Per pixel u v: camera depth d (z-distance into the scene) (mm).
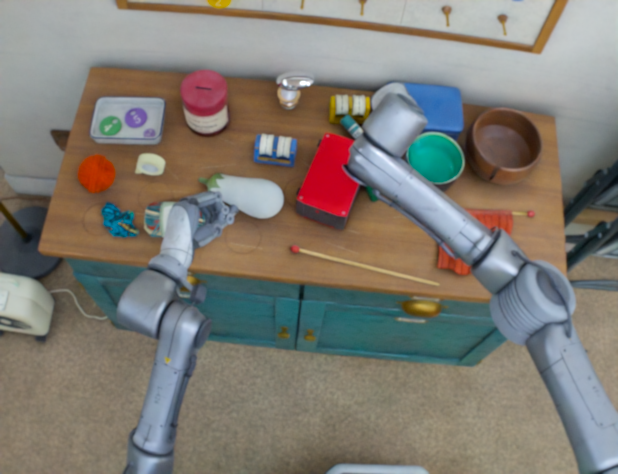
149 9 1287
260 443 1926
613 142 1587
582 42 1271
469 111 1480
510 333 969
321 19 1277
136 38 1413
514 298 952
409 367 2035
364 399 1991
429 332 1661
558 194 1408
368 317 1589
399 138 968
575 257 1624
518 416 1985
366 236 1349
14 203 2191
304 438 1937
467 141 1371
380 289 1310
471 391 2012
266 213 1300
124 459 1885
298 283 1323
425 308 1410
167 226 1090
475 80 1438
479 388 2016
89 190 1314
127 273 1442
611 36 1238
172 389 1019
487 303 1329
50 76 1567
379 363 2036
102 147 1403
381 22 1274
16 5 1321
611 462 814
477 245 976
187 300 1609
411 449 1936
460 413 1984
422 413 1980
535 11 1187
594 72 1352
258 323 1732
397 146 975
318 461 1912
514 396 2010
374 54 1397
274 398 1981
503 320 970
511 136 1433
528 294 928
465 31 1268
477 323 1531
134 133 1415
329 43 1379
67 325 2036
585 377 889
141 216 1344
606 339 2092
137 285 1013
